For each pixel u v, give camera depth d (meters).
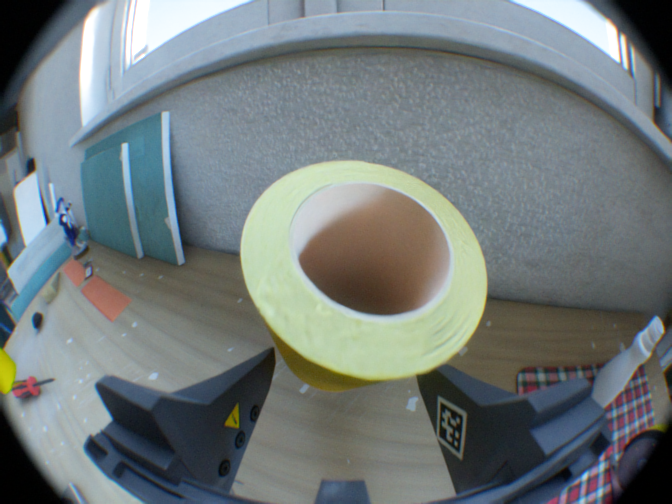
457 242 0.076
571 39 0.106
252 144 0.247
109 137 0.280
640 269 0.156
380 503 0.106
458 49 0.131
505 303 0.251
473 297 0.065
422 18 0.107
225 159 0.267
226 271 0.314
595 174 0.146
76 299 0.248
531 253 0.224
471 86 0.157
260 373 0.095
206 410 0.058
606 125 0.111
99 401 0.135
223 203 0.309
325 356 0.051
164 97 0.231
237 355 0.212
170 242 0.308
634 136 0.091
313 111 0.210
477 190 0.209
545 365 0.176
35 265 0.337
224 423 0.065
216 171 0.281
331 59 0.176
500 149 0.179
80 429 0.092
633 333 0.152
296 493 0.113
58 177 0.499
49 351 0.149
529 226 0.209
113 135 0.275
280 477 0.124
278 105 0.214
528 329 0.216
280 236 0.068
